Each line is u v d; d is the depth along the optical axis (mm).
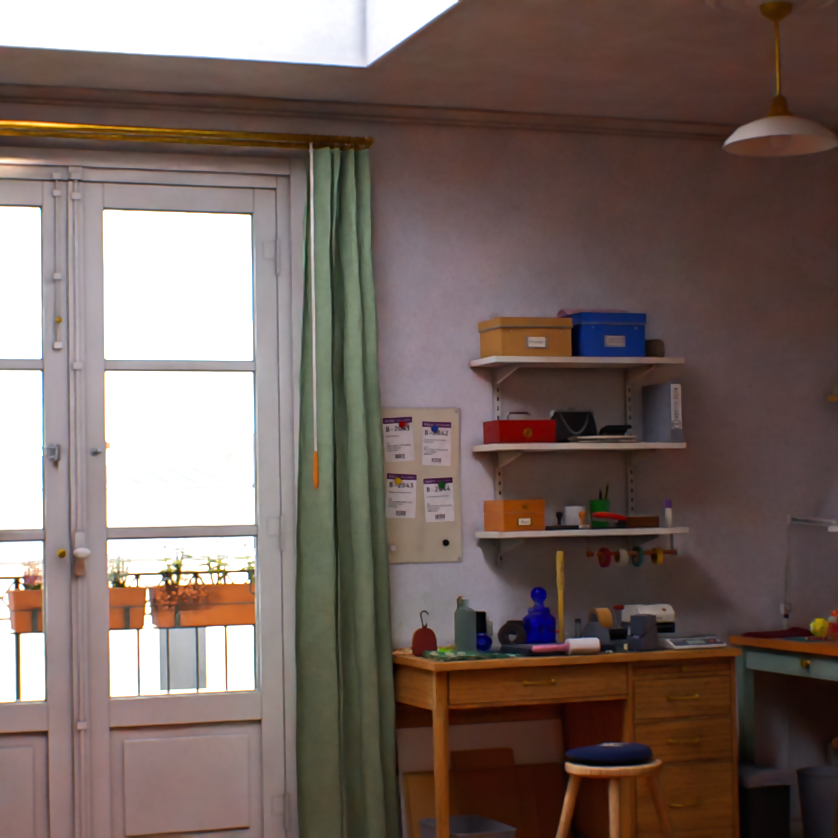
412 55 5743
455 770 6363
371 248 6177
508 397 6584
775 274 6969
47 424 6047
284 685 6265
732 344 6893
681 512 6787
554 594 6604
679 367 6815
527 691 5947
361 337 6129
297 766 6025
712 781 6150
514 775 6418
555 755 6500
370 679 6079
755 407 6911
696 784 6130
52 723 6003
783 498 6931
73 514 6045
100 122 6151
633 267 6773
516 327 6346
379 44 5655
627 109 6583
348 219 6158
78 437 6053
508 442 6339
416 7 5352
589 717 6335
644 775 5632
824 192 7058
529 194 6651
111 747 6077
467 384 6535
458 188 6562
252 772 6229
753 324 6927
